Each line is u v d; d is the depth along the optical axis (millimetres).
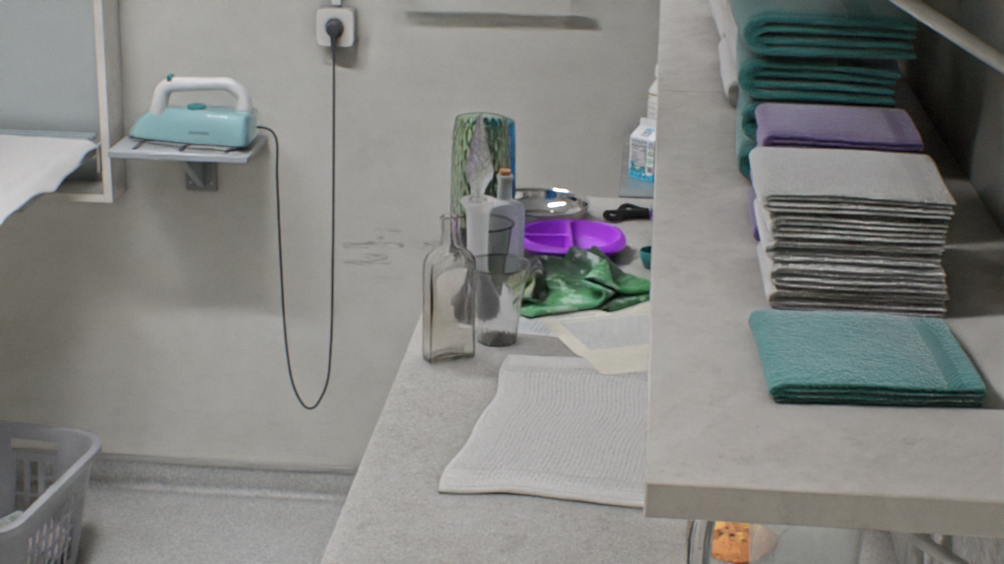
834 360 1200
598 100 3767
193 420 4096
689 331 1305
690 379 1212
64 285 4019
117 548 3864
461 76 3778
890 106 1677
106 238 3973
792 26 1650
